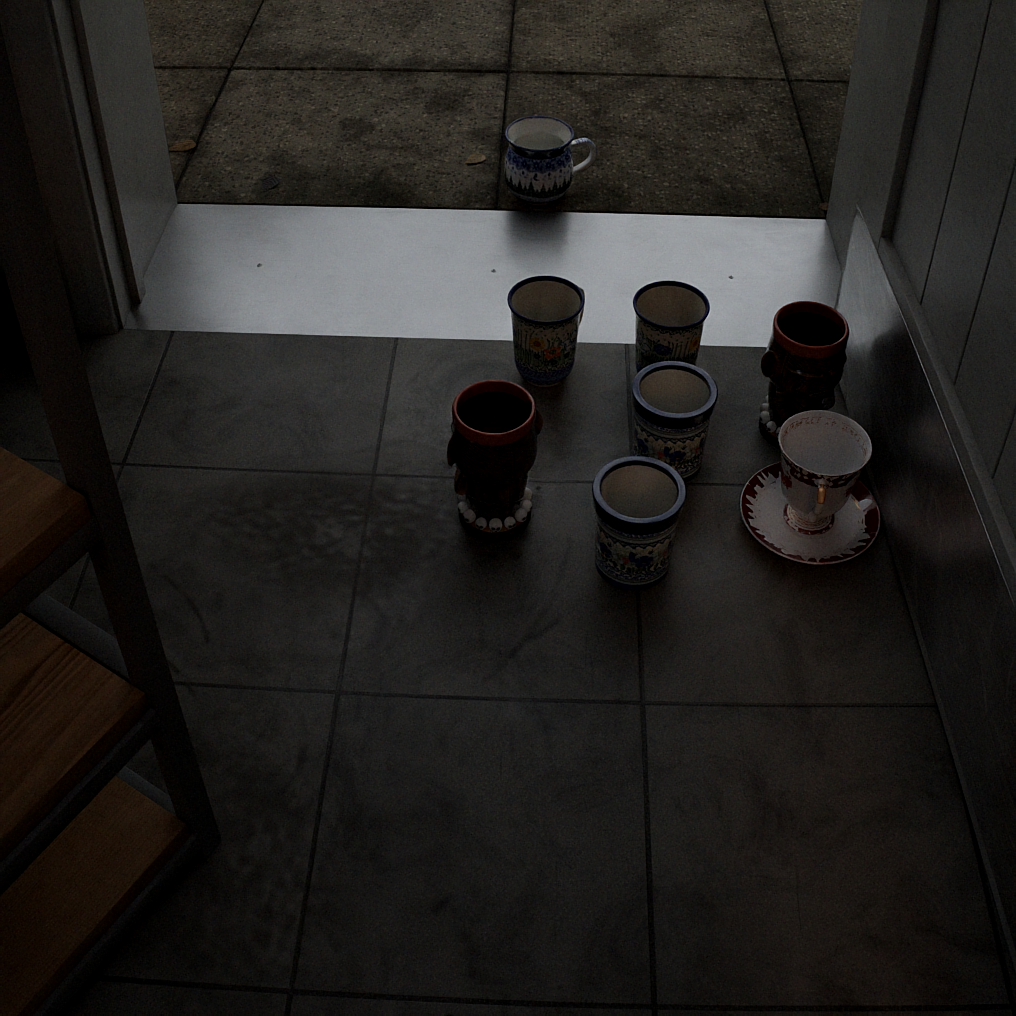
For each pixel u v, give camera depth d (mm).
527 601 1329
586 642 1287
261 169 1997
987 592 1082
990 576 1076
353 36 2367
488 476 1322
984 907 1054
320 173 1988
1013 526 1060
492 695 1235
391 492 1452
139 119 1720
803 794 1146
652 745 1190
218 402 1568
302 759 1174
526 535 1402
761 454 1504
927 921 1045
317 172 1990
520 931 1042
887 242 1401
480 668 1260
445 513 1427
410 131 2091
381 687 1241
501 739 1195
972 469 1128
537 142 1937
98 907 984
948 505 1184
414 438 1522
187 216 1882
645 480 1347
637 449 1458
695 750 1185
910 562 1295
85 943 965
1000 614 1052
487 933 1040
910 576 1294
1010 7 1058
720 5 2489
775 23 2429
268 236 1842
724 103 2174
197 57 2301
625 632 1297
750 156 2038
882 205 1399
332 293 1737
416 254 1810
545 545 1391
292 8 2465
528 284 1577
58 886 997
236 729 1198
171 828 1043
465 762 1174
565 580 1352
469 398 1355
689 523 1417
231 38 2362
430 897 1066
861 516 1410
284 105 2159
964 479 1143
